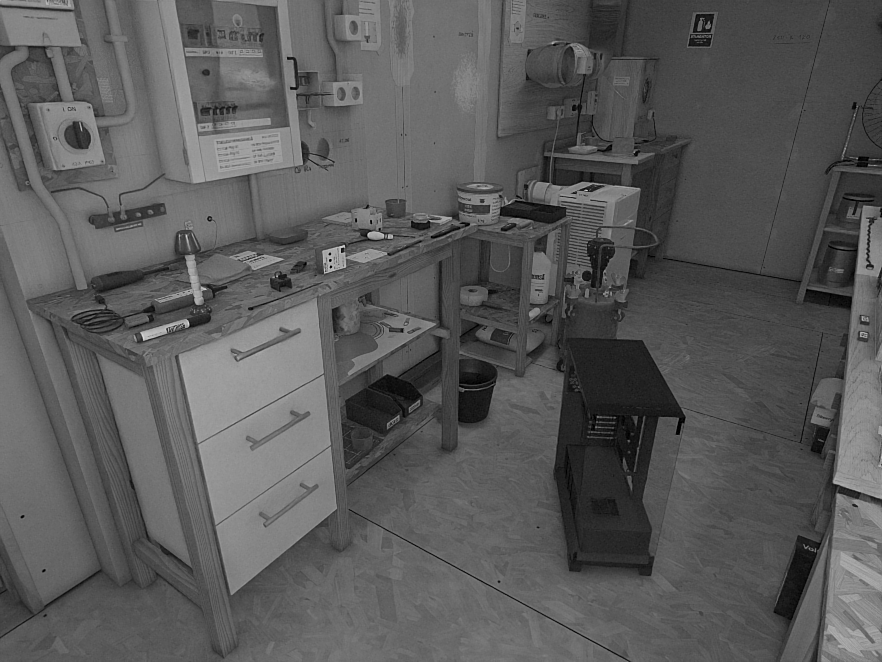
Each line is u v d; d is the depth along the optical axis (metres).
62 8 1.082
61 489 1.473
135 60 1.272
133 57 1.267
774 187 3.689
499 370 2.694
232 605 1.522
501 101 2.747
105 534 1.496
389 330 1.839
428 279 2.637
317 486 1.444
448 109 2.442
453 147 2.542
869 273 1.528
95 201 1.275
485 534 1.754
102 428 1.359
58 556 1.510
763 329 3.118
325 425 1.478
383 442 1.873
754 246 3.876
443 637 1.439
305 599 1.540
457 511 1.844
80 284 1.261
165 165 1.367
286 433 1.365
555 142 3.331
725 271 3.992
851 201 3.196
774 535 1.753
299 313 1.303
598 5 3.130
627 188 2.989
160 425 1.113
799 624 0.837
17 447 1.361
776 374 2.665
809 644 0.839
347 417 1.994
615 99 3.626
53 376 1.293
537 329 2.897
